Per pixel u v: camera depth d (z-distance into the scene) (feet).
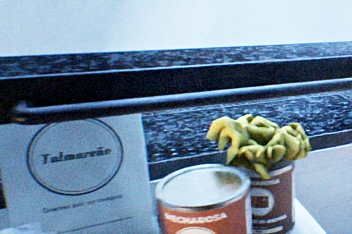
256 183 1.885
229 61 1.594
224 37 5.176
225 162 2.226
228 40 5.211
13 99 0.917
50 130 1.792
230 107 2.975
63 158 1.819
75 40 4.398
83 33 4.417
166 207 1.506
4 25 4.070
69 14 4.310
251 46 1.979
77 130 1.841
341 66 1.323
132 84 1.030
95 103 0.924
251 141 1.926
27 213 1.767
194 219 1.492
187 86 1.099
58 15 4.265
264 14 5.354
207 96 1.036
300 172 2.586
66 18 4.306
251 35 5.342
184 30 4.917
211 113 2.829
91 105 0.916
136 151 1.963
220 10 5.063
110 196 1.918
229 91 1.068
